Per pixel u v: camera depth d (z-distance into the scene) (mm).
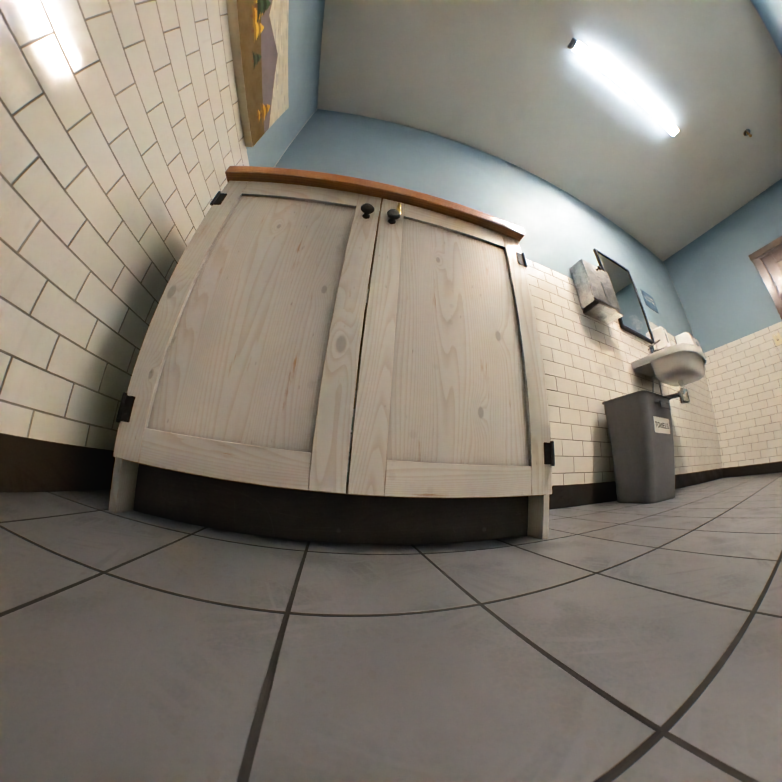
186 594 175
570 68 882
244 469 382
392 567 347
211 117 497
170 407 379
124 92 211
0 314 164
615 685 87
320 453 418
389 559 382
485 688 111
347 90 1260
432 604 236
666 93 748
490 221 656
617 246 1840
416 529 487
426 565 361
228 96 514
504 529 527
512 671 124
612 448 1037
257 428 410
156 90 275
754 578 124
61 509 232
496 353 563
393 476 436
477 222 666
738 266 1359
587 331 1302
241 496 428
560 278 1369
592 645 133
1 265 146
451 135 1581
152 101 284
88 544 184
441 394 504
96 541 199
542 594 240
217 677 96
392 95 1300
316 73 1083
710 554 223
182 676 86
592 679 98
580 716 73
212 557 276
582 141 1368
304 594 235
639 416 909
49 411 282
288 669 120
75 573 127
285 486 391
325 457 418
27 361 227
